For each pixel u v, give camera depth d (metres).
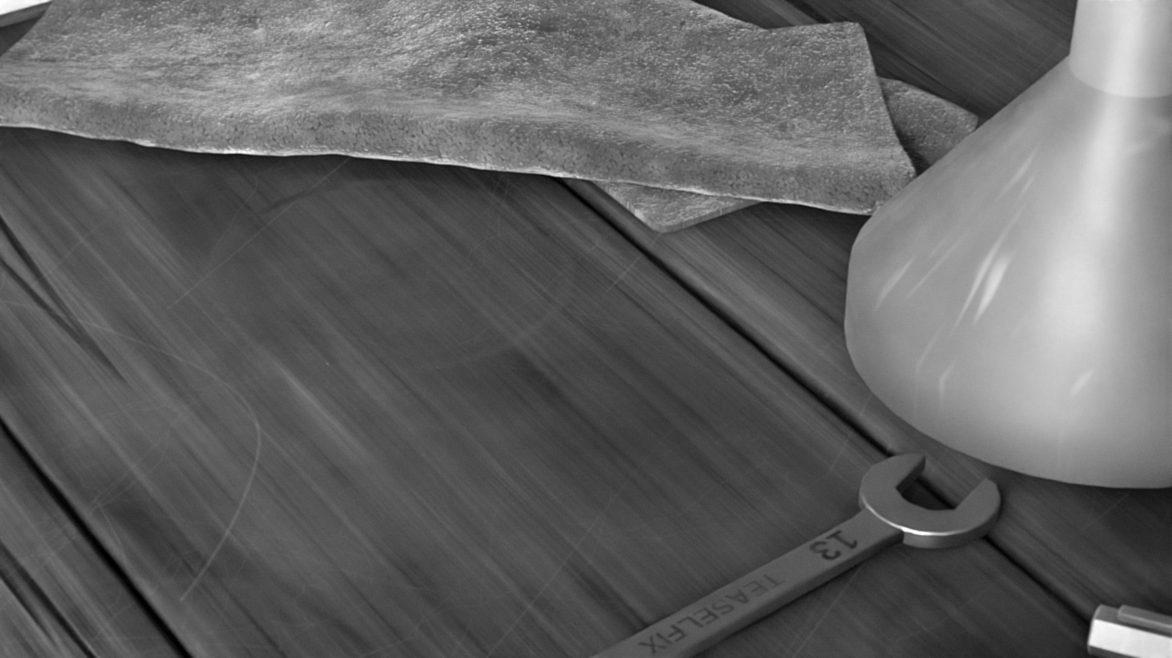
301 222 0.714
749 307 0.687
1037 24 0.805
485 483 0.629
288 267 0.698
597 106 0.749
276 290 0.690
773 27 0.801
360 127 0.728
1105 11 0.624
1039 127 0.639
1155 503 0.627
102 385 0.656
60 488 0.628
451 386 0.659
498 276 0.696
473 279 0.695
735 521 0.620
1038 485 0.632
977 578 0.605
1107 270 0.627
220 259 0.700
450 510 0.621
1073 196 0.631
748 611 0.589
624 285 0.694
